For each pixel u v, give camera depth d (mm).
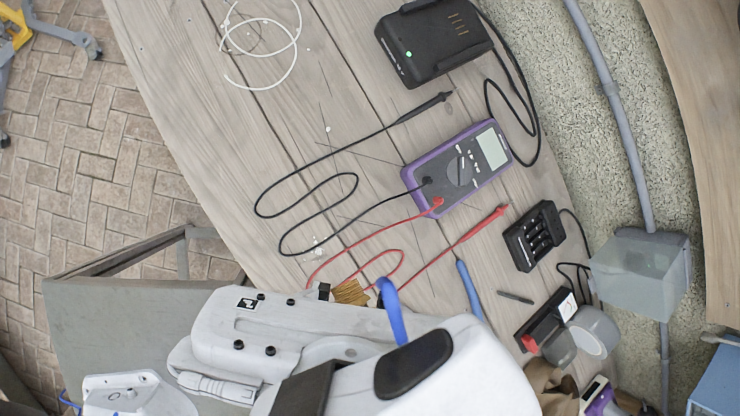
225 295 194
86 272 434
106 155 1034
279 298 207
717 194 269
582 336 541
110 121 1026
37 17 831
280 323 180
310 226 428
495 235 518
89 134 997
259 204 406
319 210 430
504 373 95
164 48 350
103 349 374
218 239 1201
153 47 345
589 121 449
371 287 456
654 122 344
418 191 432
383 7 437
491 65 497
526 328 547
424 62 404
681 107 268
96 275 476
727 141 231
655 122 342
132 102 1051
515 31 473
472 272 509
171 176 1128
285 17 397
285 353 154
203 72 370
